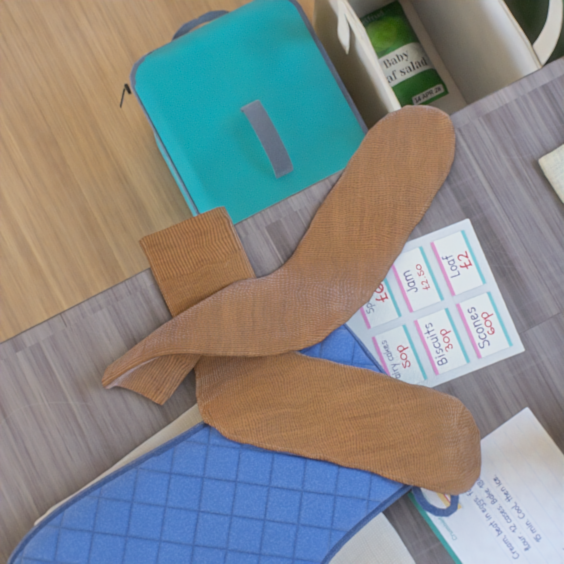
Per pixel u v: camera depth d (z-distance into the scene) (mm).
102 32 1956
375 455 896
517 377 956
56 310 1890
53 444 952
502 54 1690
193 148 1649
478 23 1724
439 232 974
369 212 969
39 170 1923
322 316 926
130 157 1925
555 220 975
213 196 1638
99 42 1954
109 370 938
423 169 973
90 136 1931
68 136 1931
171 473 906
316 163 1645
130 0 1964
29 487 947
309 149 1647
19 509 945
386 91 1612
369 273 956
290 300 941
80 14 1961
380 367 924
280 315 934
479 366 958
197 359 950
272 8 1677
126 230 1908
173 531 899
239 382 919
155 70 1666
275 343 919
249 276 962
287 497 902
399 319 964
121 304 968
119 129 1932
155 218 1910
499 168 982
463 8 1755
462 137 986
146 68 1669
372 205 970
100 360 961
